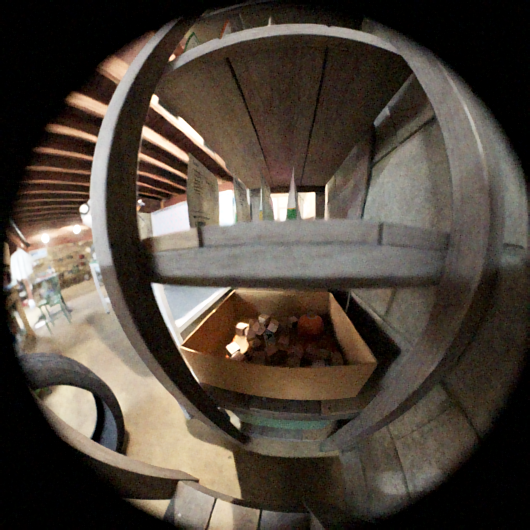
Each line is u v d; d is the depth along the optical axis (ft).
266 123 0.682
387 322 0.765
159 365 0.362
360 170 0.886
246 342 1.171
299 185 1.999
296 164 1.325
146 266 0.364
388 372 0.619
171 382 0.397
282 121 0.664
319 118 0.603
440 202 0.316
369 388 0.616
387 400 0.346
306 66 0.219
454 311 0.180
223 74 0.247
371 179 0.839
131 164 0.231
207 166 5.585
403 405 0.278
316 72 0.247
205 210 0.689
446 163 0.212
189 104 0.386
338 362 0.799
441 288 0.235
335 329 1.125
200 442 0.879
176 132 2.752
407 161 0.436
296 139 0.875
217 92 0.358
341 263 0.279
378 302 0.879
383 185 0.715
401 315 0.621
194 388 0.519
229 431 0.736
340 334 0.996
